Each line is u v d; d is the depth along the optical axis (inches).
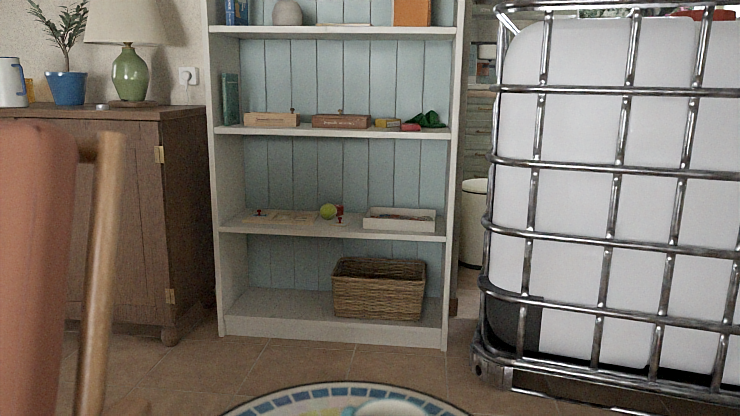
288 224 79.10
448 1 78.11
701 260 58.24
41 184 22.28
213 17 72.75
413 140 83.26
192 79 84.20
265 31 70.56
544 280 64.36
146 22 73.12
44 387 22.55
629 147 58.22
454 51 71.45
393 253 87.81
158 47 85.09
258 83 83.82
